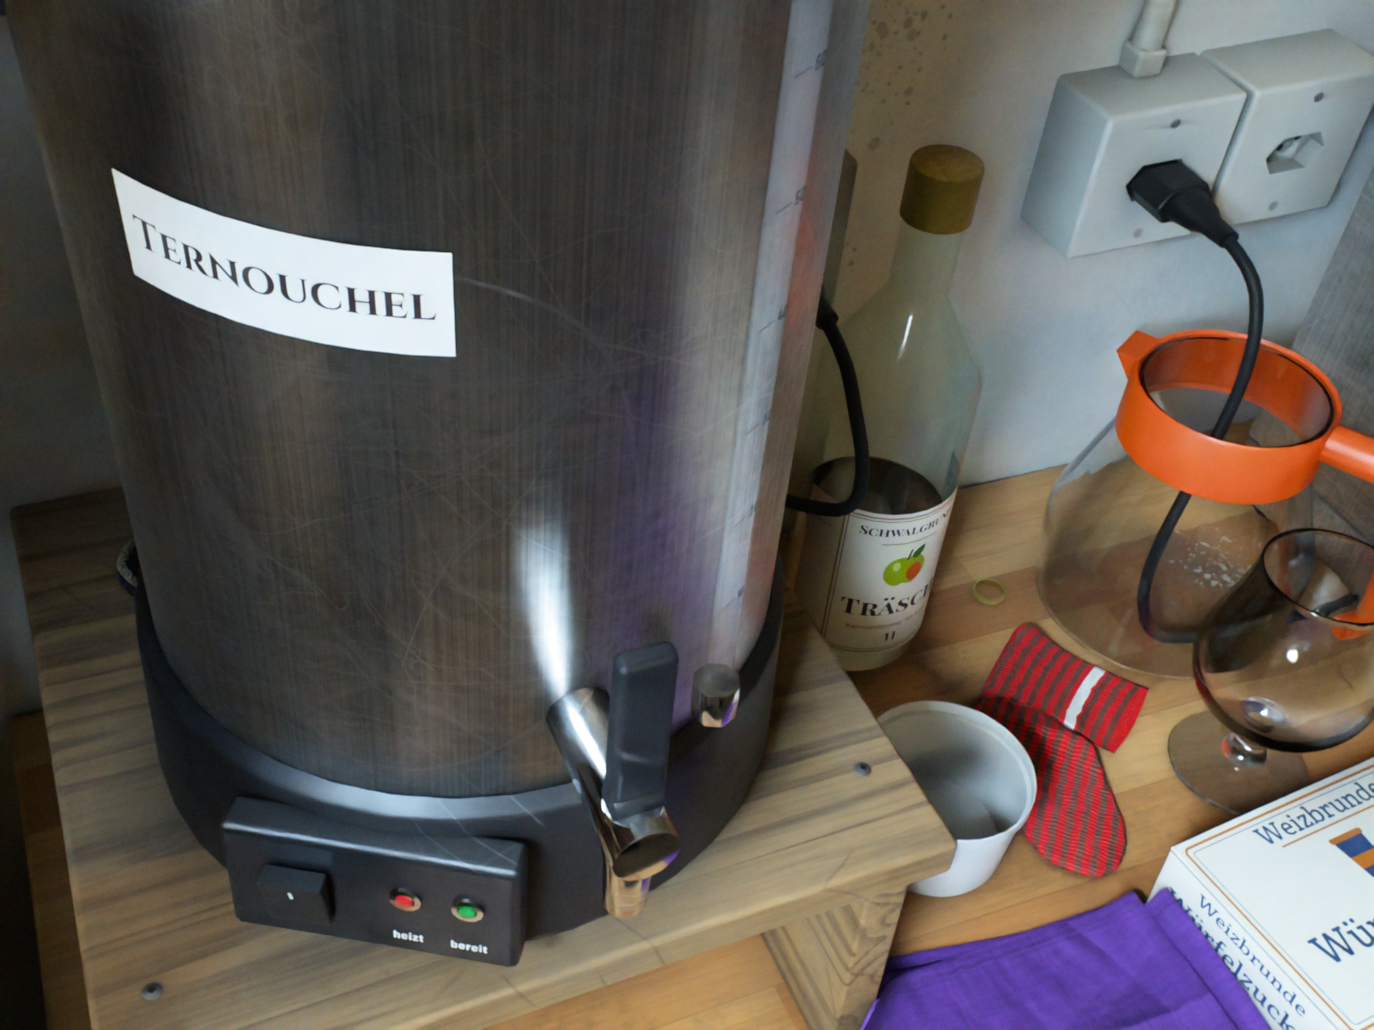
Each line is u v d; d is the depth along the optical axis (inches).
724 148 14.78
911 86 31.81
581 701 18.92
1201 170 33.99
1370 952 29.02
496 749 19.40
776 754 25.34
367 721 19.05
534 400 15.72
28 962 39.09
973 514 40.20
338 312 14.89
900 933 30.83
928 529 32.85
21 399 28.67
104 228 15.77
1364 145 38.45
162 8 13.35
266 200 14.25
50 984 28.97
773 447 19.03
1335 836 30.87
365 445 16.01
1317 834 30.86
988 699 34.91
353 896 20.57
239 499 17.15
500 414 15.77
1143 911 31.16
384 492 16.41
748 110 14.71
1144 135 32.63
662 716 16.76
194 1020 21.38
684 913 23.03
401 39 13.00
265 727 19.88
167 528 18.58
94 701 25.25
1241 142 33.92
